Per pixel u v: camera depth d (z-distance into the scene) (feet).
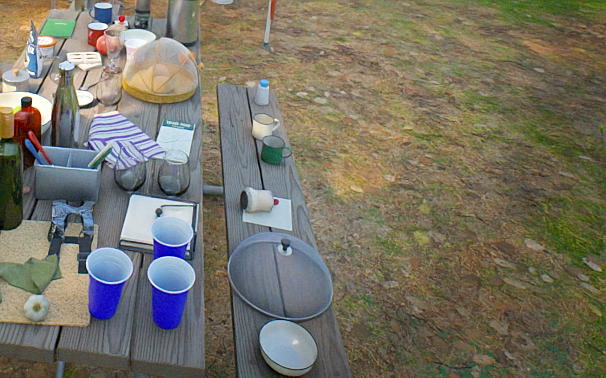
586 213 9.364
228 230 6.367
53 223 4.598
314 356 4.850
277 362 4.891
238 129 8.332
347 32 16.225
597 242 8.737
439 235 8.650
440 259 8.190
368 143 10.912
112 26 8.460
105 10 8.933
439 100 12.744
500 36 16.730
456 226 8.870
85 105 6.658
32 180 5.330
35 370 6.239
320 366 4.893
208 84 12.737
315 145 10.725
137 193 5.118
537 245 8.584
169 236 4.457
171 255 4.211
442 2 19.400
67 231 4.725
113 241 4.673
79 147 5.870
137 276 4.353
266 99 9.029
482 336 7.014
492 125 11.851
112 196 5.192
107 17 8.986
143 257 4.703
